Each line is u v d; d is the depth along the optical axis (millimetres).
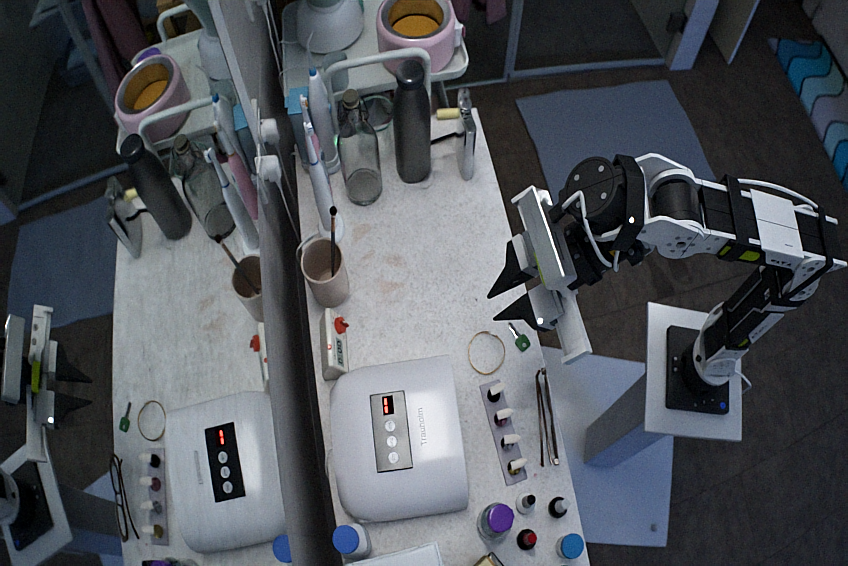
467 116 929
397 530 793
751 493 1513
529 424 860
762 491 1513
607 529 1479
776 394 1642
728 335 765
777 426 1597
